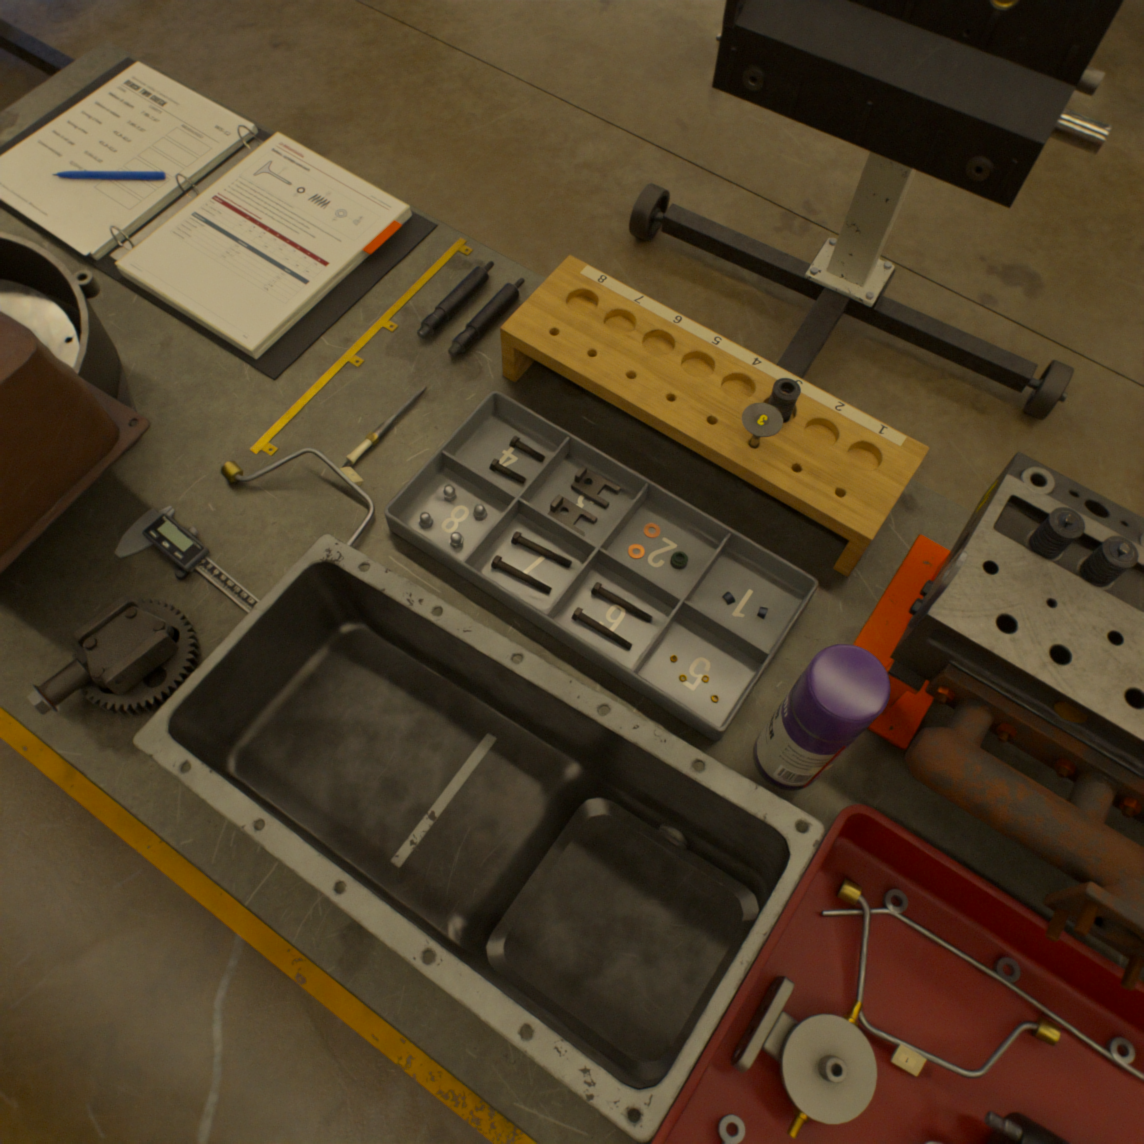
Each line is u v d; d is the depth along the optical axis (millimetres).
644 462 1038
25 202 1168
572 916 818
